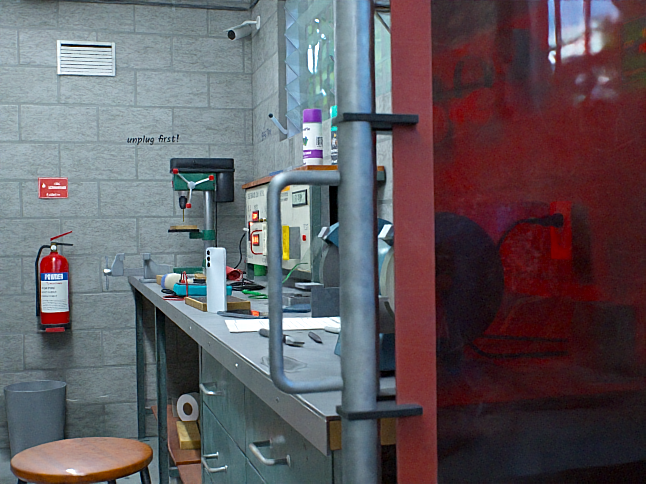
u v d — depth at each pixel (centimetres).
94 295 435.3
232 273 356.0
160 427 324.5
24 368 425.6
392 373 116.7
